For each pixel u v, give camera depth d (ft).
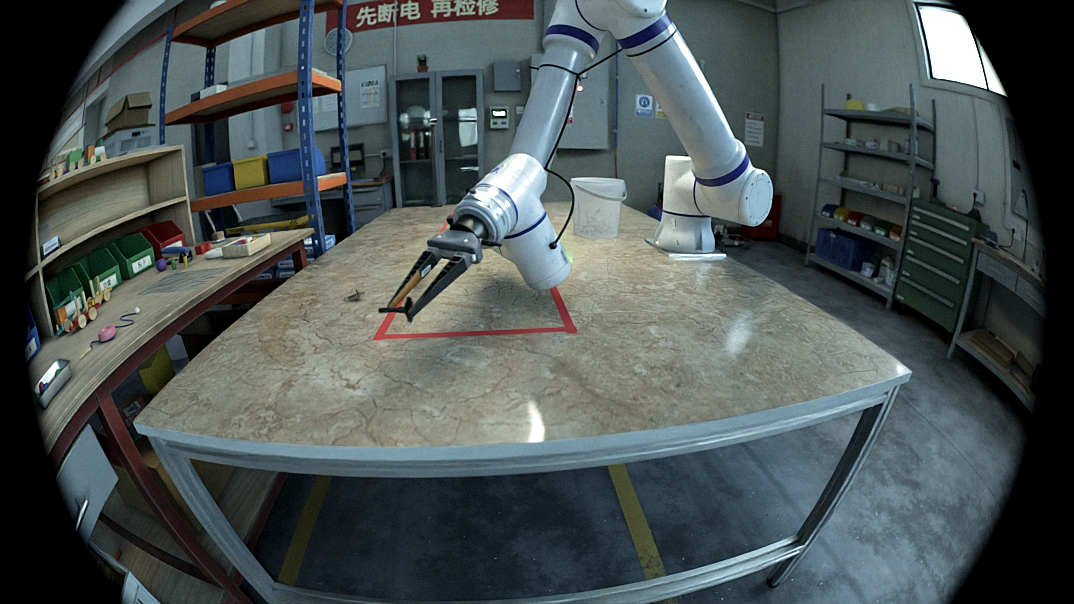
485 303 2.625
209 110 4.160
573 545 3.243
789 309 2.488
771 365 1.820
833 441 4.146
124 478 1.922
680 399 1.608
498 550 3.194
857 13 7.578
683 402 1.587
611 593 2.149
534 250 2.387
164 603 1.321
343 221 13.524
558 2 2.460
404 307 1.739
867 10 7.045
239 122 10.505
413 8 11.007
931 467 3.158
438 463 1.469
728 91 13.118
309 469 1.396
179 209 3.591
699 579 2.162
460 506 3.677
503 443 1.385
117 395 4.467
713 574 2.179
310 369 1.815
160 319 1.749
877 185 8.929
